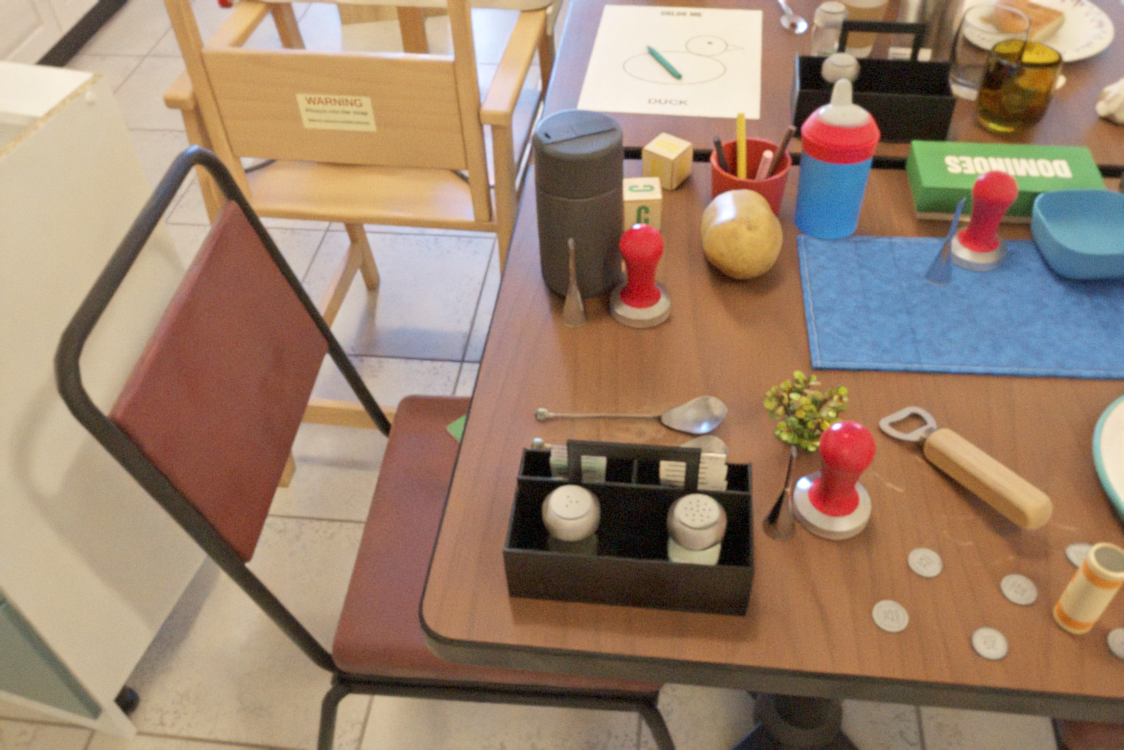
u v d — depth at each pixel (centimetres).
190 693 144.9
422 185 141.5
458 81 119.4
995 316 87.7
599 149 80.4
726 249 88.9
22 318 105.9
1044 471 75.8
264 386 99.8
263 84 124.5
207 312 92.4
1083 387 81.9
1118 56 120.6
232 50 122.0
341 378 190.2
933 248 94.8
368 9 294.2
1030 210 96.2
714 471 68.5
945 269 89.8
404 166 130.6
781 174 94.8
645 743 137.4
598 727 139.2
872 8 116.0
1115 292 89.4
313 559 160.9
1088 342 85.0
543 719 140.3
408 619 100.7
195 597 156.5
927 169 97.7
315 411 163.3
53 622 119.6
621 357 86.3
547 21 139.5
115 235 117.7
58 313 111.0
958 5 112.7
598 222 85.0
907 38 116.5
